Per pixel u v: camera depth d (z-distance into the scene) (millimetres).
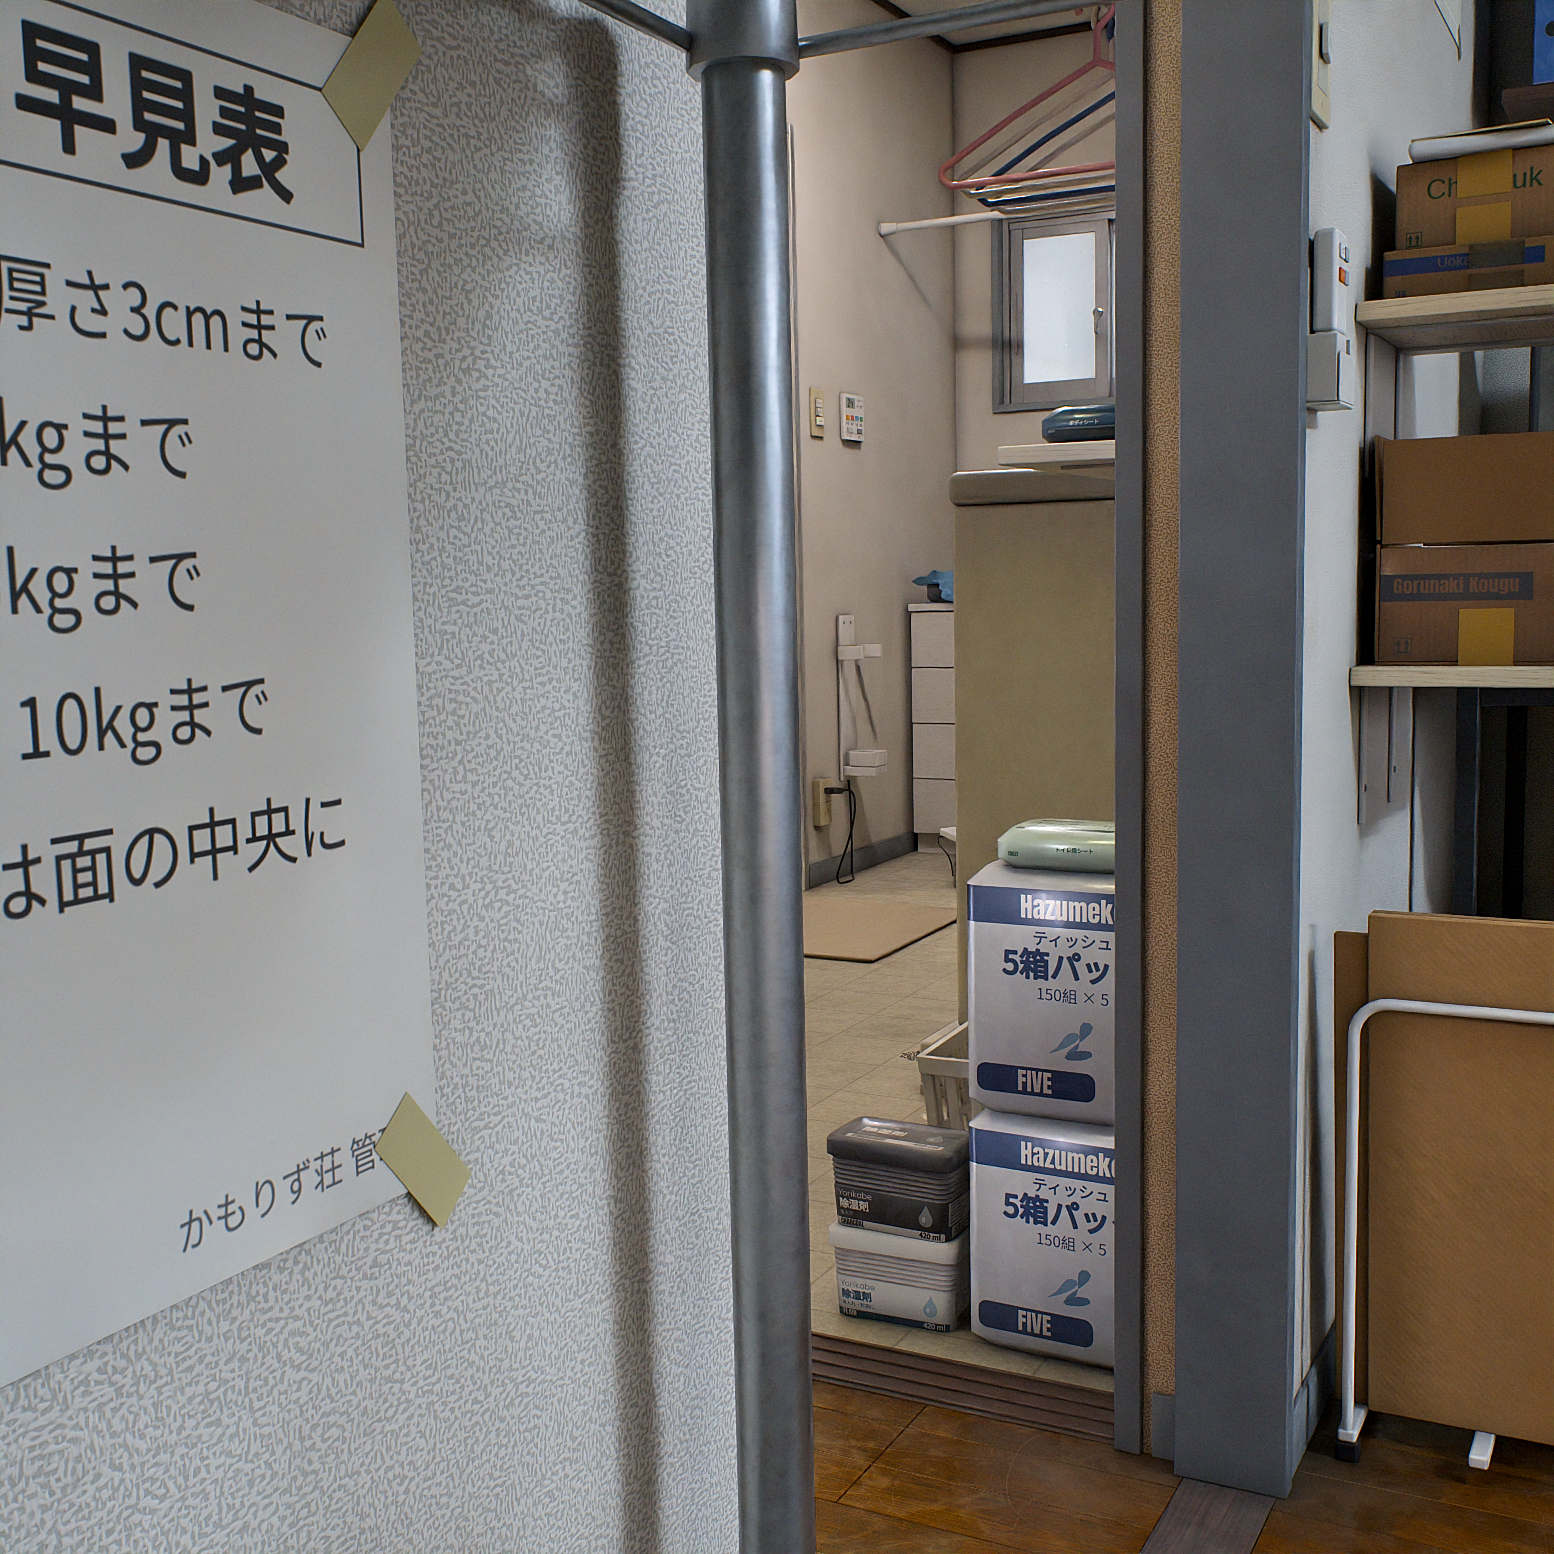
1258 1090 1477
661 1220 593
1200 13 1400
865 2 4658
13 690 356
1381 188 1737
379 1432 468
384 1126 462
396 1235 471
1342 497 1615
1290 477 1408
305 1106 435
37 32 356
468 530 488
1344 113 1560
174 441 391
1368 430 1698
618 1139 567
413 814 468
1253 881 1459
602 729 550
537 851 522
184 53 389
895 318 4897
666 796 586
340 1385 454
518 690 511
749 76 509
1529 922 1464
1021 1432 1637
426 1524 487
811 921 4055
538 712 520
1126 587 1503
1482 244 1618
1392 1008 1506
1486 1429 1553
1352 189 1605
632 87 552
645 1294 585
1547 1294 1503
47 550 362
